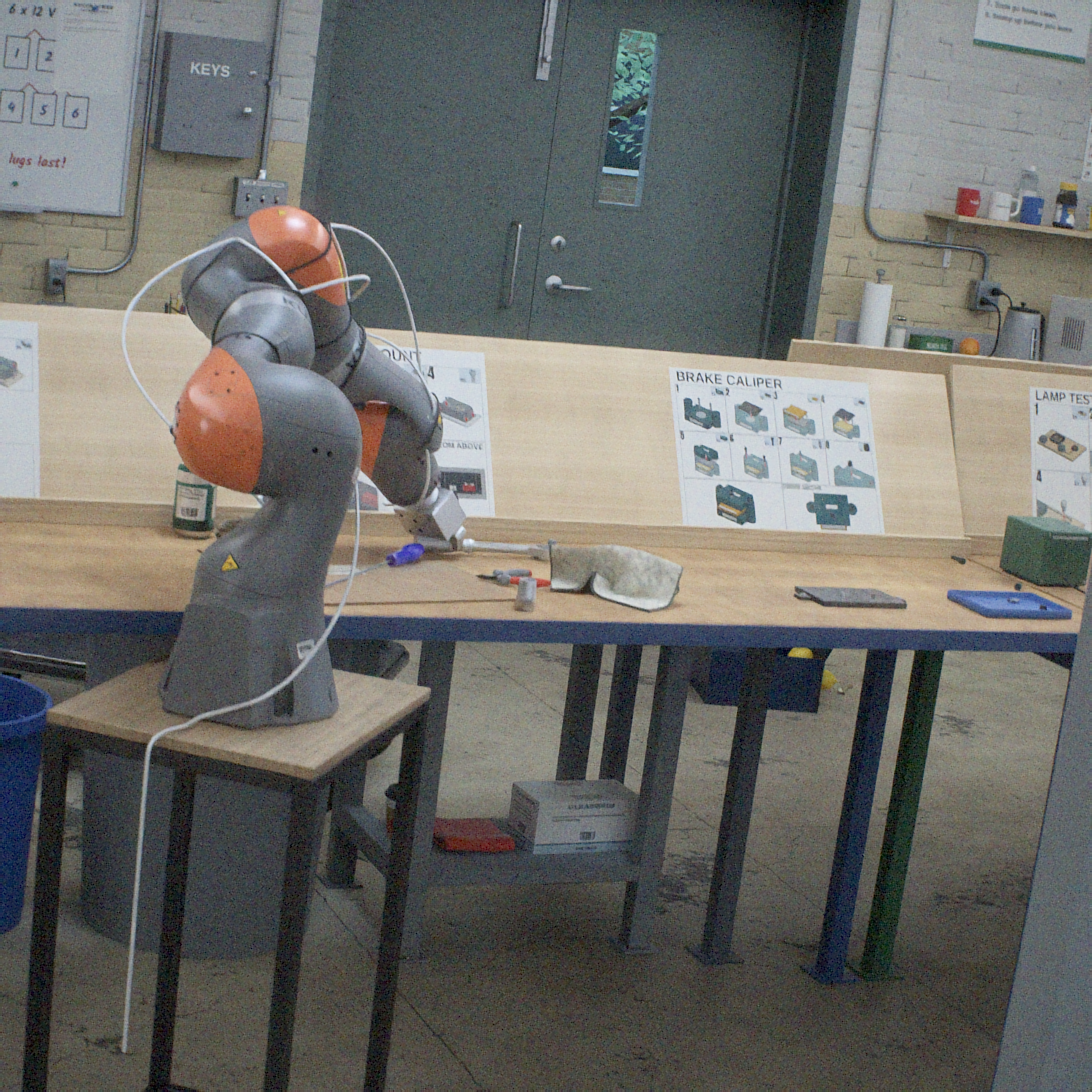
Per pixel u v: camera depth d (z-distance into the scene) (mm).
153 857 4176
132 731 2811
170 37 6744
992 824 5703
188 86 6783
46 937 2897
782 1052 4139
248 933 4246
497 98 7563
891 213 7945
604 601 3496
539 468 3921
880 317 7844
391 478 3533
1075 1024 1822
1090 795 1776
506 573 3544
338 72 7328
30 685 4316
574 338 7886
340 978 4224
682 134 7858
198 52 6769
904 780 4485
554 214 7745
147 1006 3981
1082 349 7966
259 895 4235
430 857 4410
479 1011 4157
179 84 6770
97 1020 3893
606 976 4402
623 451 3997
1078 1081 1840
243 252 3192
